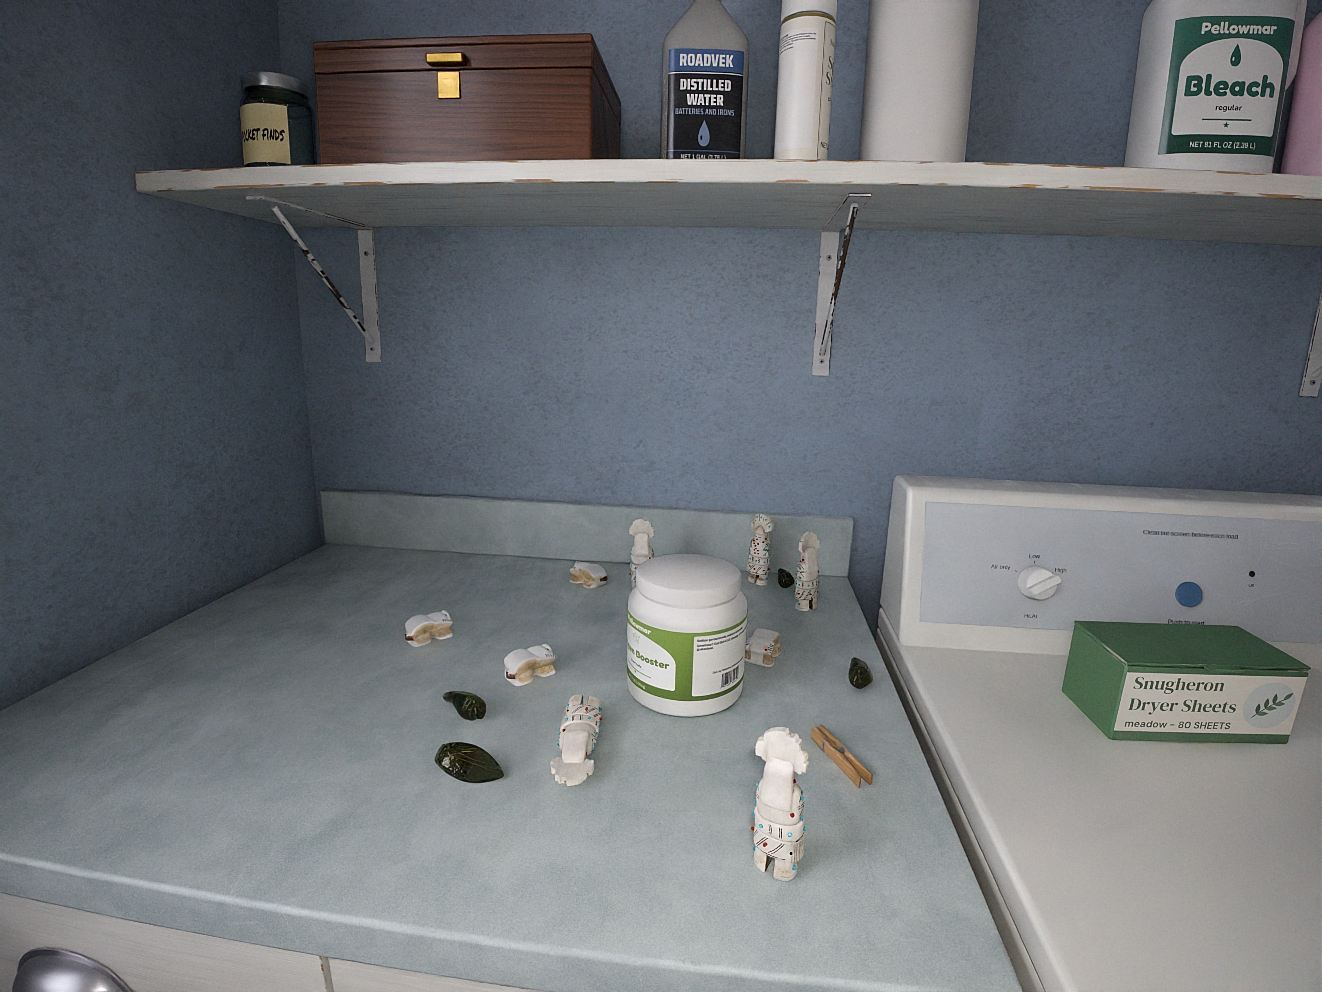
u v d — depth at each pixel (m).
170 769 0.496
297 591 0.849
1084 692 0.594
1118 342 0.859
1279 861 0.414
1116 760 0.524
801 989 0.349
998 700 0.614
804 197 0.677
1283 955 0.345
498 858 0.426
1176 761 0.522
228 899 0.384
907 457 0.926
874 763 0.535
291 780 0.491
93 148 0.637
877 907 0.395
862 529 0.957
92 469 0.661
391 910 0.382
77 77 0.612
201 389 0.801
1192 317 0.841
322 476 1.035
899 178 0.603
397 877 0.407
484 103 0.653
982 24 0.793
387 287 0.953
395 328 0.966
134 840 0.423
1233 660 0.539
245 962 0.402
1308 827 0.444
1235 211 0.637
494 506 0.993
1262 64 0.603
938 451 0.919
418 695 0.617
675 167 0.623
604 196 0.701
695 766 0.527
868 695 0.639
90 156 0.634
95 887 0.395
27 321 0.586
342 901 0.387
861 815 0.474
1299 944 0.351
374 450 1.014
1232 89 0.613
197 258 0.781
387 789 0.487
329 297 0.966
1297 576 0.678
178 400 0.767
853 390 0.913
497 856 0.428
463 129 0.660
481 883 0.405
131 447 0.706
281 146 0.725
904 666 0.697
